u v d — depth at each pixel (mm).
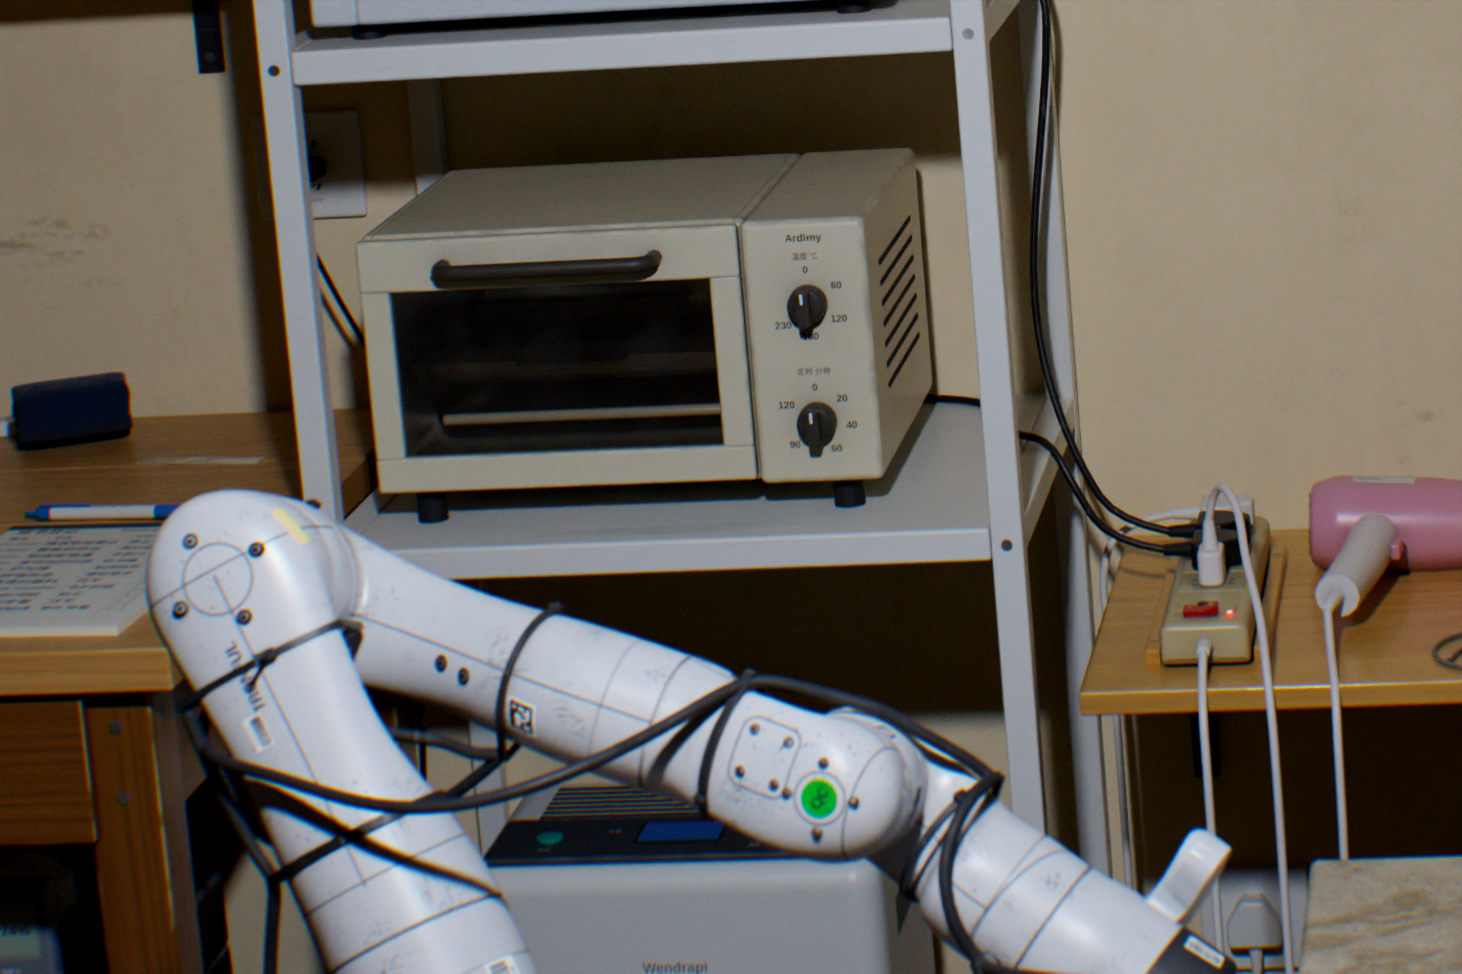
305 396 2885
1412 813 3249
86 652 2666
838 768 1950
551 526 2929
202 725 2038
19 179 3308
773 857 2924
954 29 2790
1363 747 3246
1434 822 3248
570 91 3242
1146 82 3186
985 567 3261
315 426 2887
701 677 2002
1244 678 2854
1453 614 2966
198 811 3373
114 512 2990
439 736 2045
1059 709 3271
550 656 2010
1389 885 2630
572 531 2912
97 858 2715
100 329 3320
